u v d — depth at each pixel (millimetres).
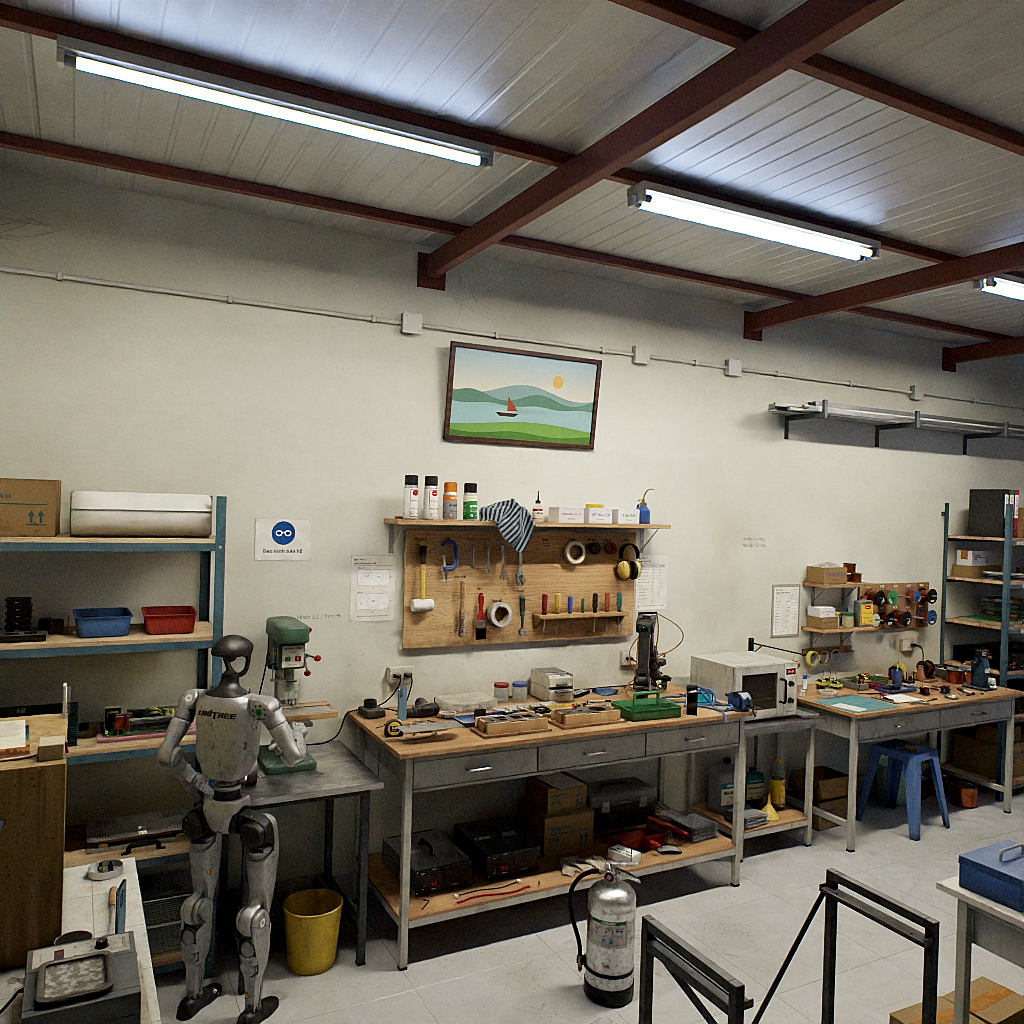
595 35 2097
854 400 5245
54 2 2025
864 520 5312
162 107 2559
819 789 4724
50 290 3160
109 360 3260
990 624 5423
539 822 3813
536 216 3021
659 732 3742
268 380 3547
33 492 2866
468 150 2637
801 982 3185
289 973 3143
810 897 3892
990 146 2662
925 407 5569
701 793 4725
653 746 3728
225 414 3468
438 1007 2960
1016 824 4902
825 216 3327
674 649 4611
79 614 3156
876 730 4498
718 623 4757
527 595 4131
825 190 3059
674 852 3849
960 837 4676
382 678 3816
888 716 4539
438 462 3923
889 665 5454
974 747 5544
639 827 4162
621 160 2511
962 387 5748
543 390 4130
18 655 2790
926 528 5600
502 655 4106
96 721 3266
